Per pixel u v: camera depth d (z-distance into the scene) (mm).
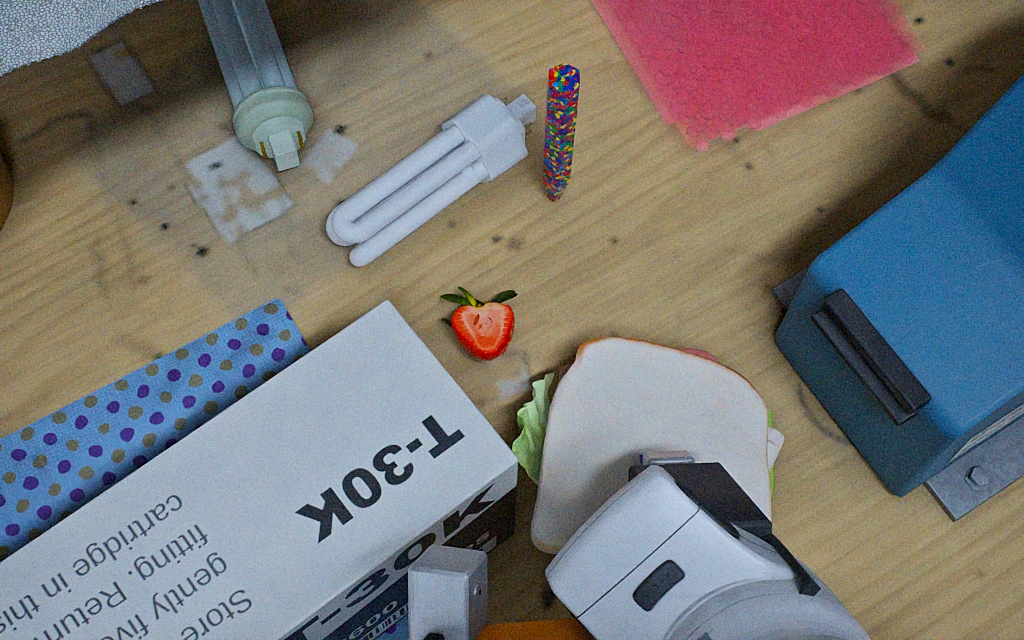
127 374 789
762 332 805
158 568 615
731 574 521
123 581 612
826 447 776
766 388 791
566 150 778
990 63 885
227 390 785
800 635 485
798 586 519
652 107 869
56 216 831
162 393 784
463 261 822
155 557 617
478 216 835
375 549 620
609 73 879
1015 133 661
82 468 765
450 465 636
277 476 633
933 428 679
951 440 676
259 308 807
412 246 826
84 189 839
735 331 805
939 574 747
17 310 805
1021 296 670
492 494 655
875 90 876
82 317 804
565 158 786
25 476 762
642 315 809
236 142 854
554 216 835
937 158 856
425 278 817
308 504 628
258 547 619
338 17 894
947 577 746
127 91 869
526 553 749
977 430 696
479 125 809
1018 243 670
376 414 646
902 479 739
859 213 839
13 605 608
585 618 526
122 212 833
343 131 859
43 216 831
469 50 885
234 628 604
